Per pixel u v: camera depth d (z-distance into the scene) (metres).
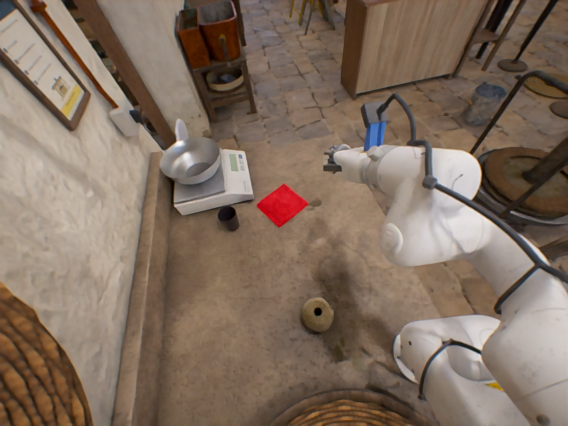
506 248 0.279
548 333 0.181
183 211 0.911
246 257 0.818
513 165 1.607
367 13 2.006
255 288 0.755
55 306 0.456
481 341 0.361
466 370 0.352
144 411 0.551
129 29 1.678
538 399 0.173
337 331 0.666
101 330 0.547
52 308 0.449
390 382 0.593
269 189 0.980
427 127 2.300
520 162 1.616
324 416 0.509
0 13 0.477
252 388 0.611
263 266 0.794
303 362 0.632
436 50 2.403
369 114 0.380
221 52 2.154
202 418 0.586
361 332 0.660
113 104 0.776
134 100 2.672
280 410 0.581
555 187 1.482
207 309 0.731
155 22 1.679
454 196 0.239
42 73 0.543
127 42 1.734
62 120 0.567
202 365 0.649
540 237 1.589
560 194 1.451
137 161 0.888
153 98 2.078
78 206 0.567
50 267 0.464
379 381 0.596
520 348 0.186
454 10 2.142
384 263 0.764
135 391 0.540
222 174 0.922
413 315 0.672
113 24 1.639
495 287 0.294
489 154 1.682
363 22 2.085
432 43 2.337
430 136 2.227
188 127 2.366
